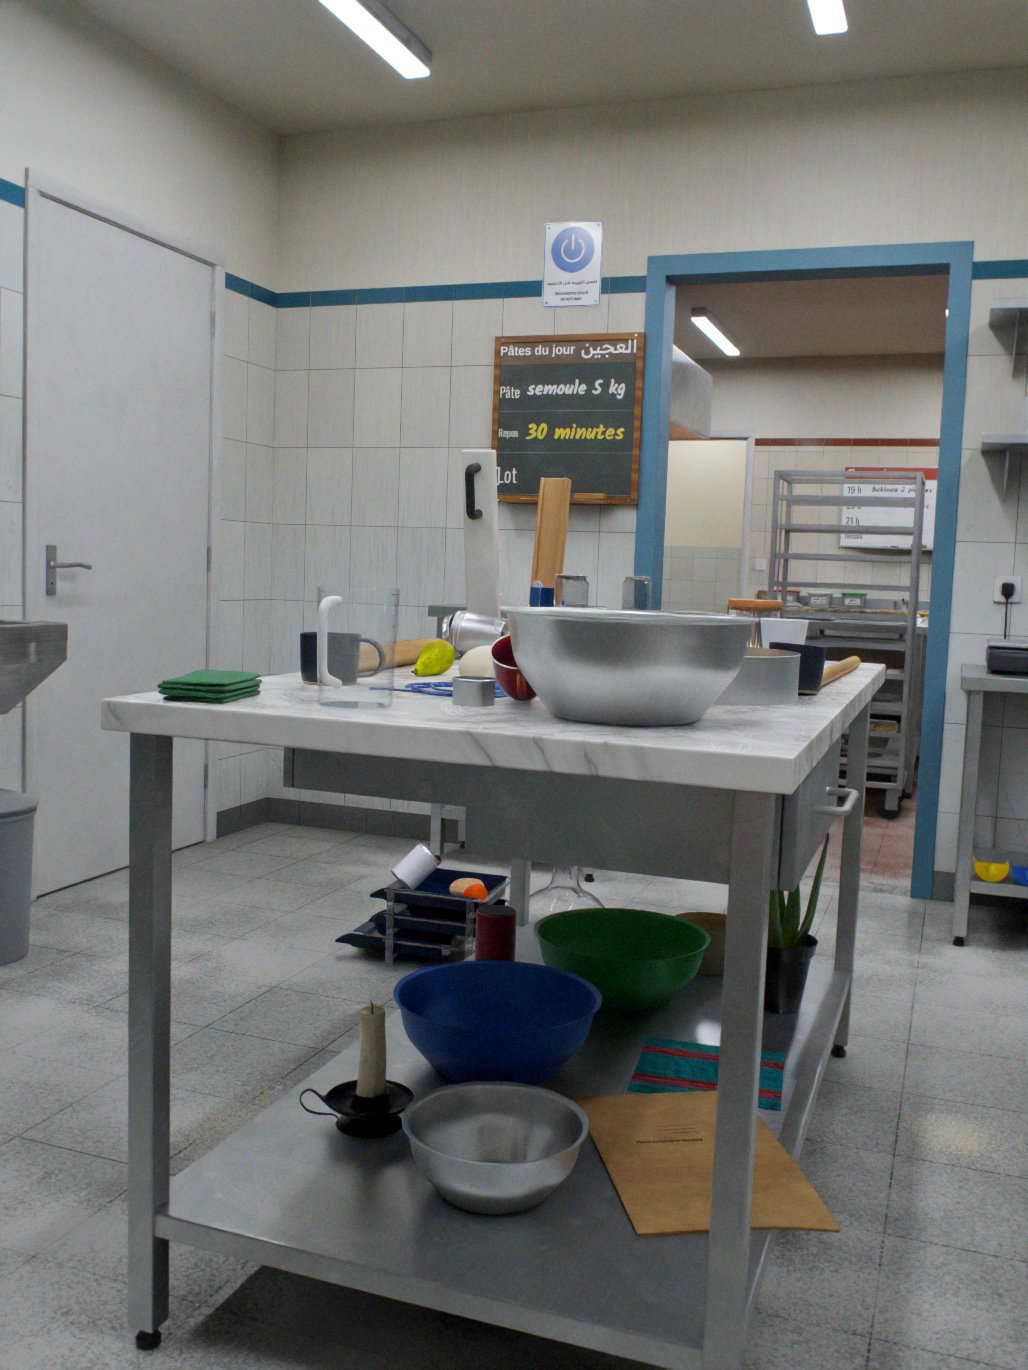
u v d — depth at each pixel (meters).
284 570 4.921
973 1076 2.674
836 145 4.093
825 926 3.797
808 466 9.244
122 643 4.094
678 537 10.881
